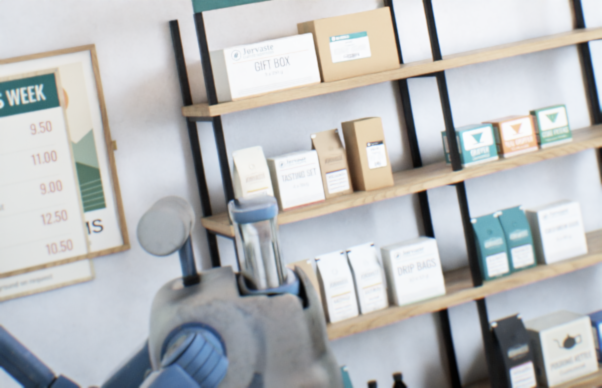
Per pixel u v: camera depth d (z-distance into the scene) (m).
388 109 3.960
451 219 4.007
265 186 3.494
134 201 3.619
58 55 3.566
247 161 3.502
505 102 4.127
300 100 3.848
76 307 3.523
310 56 3.584
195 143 3.673
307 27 3.680
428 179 3.631
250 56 3.501
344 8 3.936
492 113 4.104
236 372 2.567
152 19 3.694
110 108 3.619
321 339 2.604
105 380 3.073
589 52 4.236
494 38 4.135
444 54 4.057
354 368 3.829
